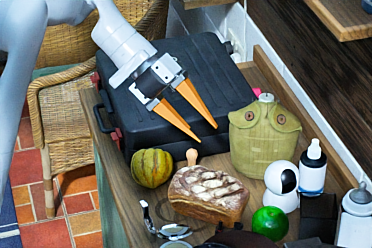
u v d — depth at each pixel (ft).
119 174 6.121
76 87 9.755
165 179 5.893
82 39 10.339
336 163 5.970
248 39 7.634
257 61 7.281
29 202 10.181
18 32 3.716
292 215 5.747
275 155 5.852
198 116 6.060
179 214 5.764
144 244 5.527
